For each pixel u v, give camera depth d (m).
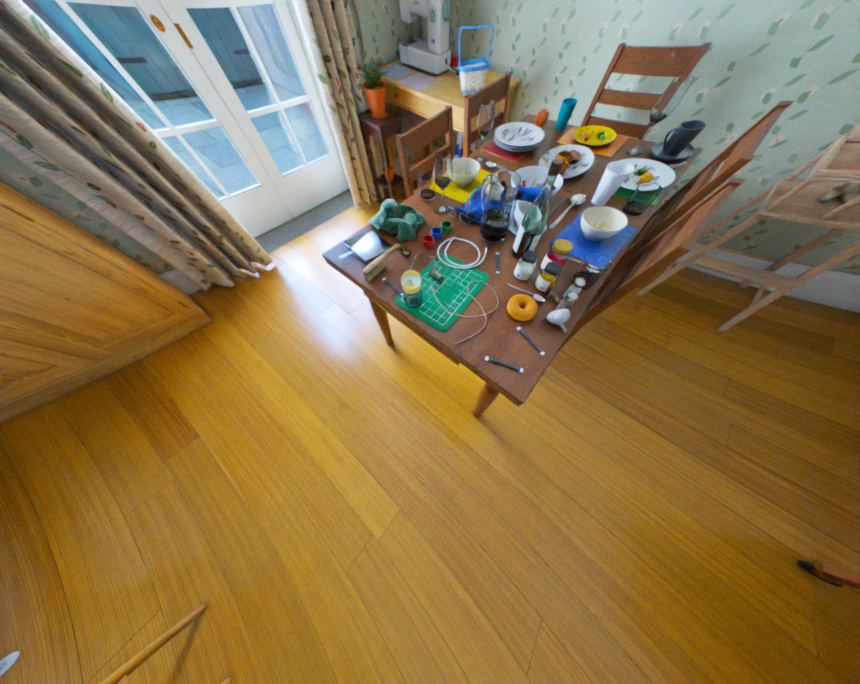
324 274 1.902
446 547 1.077
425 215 1.051
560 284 0.847
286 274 1.901
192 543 1.114
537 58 1.733
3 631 1.059
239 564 1.074
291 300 1.771
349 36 1.608
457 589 1.019
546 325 0.761
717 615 1.026
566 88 1.722
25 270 1.151
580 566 1.057
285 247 2.056
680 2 1.378
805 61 1.318
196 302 1.759
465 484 1.188
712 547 1.110
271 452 1.269
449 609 0.995
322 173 2.228
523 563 1.056
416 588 1.021
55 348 1.315
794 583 1.084
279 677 0.945
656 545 1.100
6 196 1.095
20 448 1.329
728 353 1.548
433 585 1.024
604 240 0.950
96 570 1.103
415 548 1.076
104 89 1.179
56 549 1.144
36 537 1.167
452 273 0.872
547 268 0.763
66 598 1.077
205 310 1.724
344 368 1.499
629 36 1.490
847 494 1.229
